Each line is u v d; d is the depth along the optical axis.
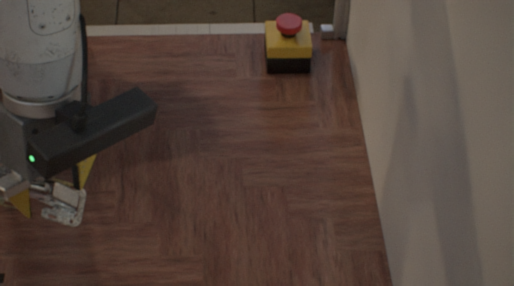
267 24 1.516
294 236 1.283
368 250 1.269
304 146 1.403
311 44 1.485
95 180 1.347
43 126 0.873
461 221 0.898
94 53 1.542
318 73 1.518
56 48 0.823
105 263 1.245
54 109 0.859
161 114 1.445
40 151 0.803
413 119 1.092
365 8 1.387
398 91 1.171
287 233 1.287
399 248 1.183
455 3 0.902
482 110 0.824
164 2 2.874
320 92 1.487
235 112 1.451
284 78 1.508
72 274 1.231
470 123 0.862
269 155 1.389
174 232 1.284
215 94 1.479
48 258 1.249
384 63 1.255
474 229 0.855
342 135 1.421
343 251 1.267
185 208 1.314
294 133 1.422
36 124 0.865
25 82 0.834
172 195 1.331
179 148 1.395
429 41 1.008
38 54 0.819
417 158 1.076
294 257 1.258
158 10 2.846
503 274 0.774
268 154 1.390
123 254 1.256
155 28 1.595
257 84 1.497
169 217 1.302
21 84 0.836
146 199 1.324
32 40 0.811
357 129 1.430
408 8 1.105
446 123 0.946
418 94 1.064
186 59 1.536
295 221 1.302
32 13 0.797
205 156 1.385
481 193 0.832
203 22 2.809
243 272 1.239
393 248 1.220
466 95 0.873
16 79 0.834
